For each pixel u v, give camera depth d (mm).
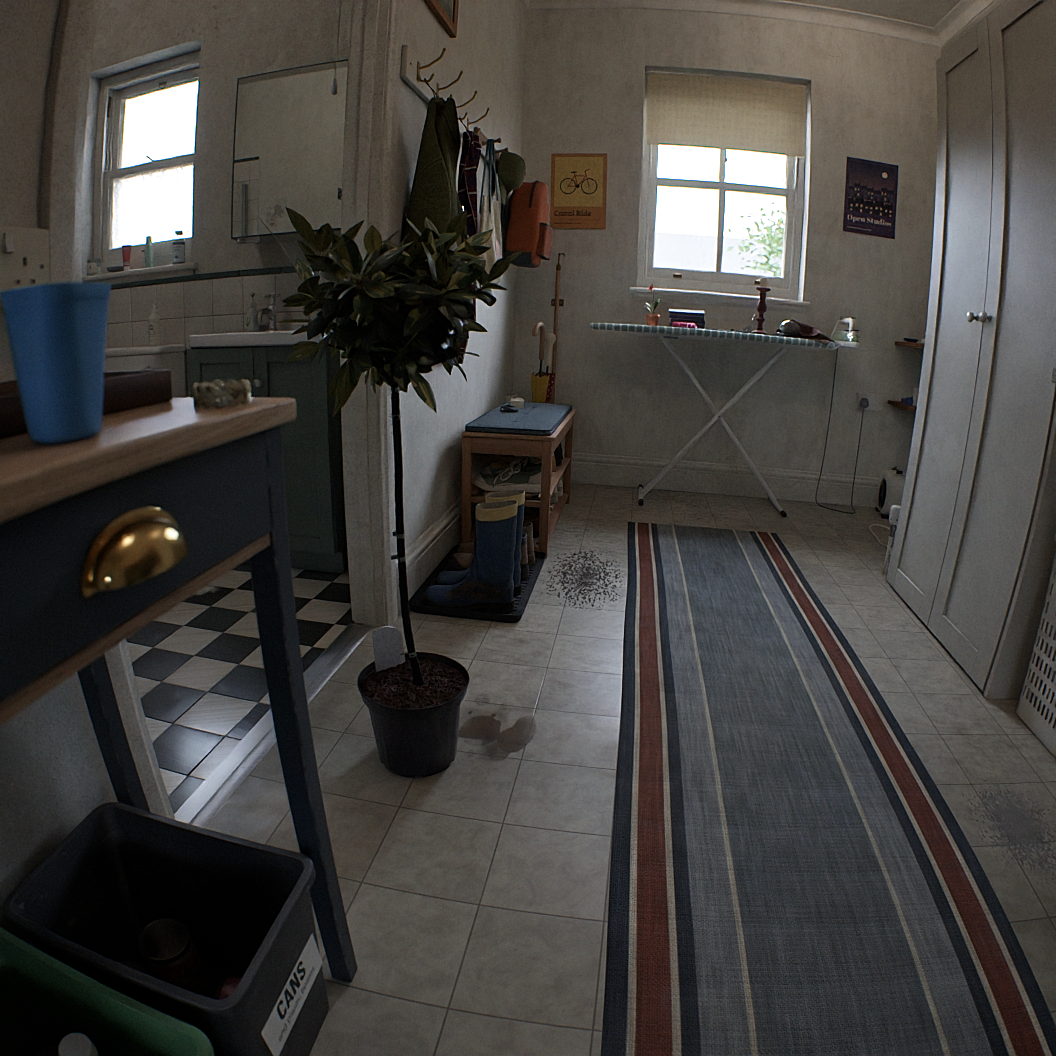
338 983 774
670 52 2888
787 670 1691
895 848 1032
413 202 1634
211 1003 468
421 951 846
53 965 458
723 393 3419
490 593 1967
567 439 3141
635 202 3177
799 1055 664
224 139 2176
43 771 642
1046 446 1326
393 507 1882
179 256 2358
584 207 3220
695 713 1493
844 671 1682
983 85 1444
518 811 1164
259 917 708
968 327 1737
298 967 627
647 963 834
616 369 3467
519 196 2811
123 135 2405
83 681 676
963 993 712
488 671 1666
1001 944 783
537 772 1280
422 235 963
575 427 3597
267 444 544
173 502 421
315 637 1782
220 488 479
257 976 513
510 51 2674
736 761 1313
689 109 3009
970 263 1697
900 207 2953
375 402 1681
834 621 2003
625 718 1470
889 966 786
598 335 3425
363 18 1364
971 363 1712
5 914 497
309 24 1993
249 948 732
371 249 929
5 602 277
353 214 1535
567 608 2059
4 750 583
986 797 1145
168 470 413
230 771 1200
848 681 1629
